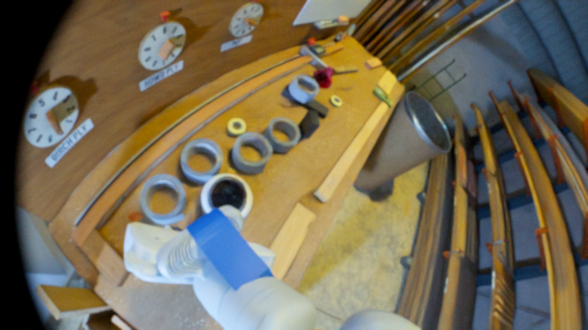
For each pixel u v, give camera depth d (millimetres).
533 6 1953
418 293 1643
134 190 320
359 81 1090
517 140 2168
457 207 2040
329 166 735
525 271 1465
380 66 1368
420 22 2067
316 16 733
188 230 136
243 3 359
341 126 852
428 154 1507
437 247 1955
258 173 558
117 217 275
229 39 444
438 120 1677
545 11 1895
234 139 540
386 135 1548
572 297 805
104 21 95
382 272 1860
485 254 2121
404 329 105
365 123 929
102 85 171
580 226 1317
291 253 519
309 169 677
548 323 1076
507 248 1542
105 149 264
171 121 423
